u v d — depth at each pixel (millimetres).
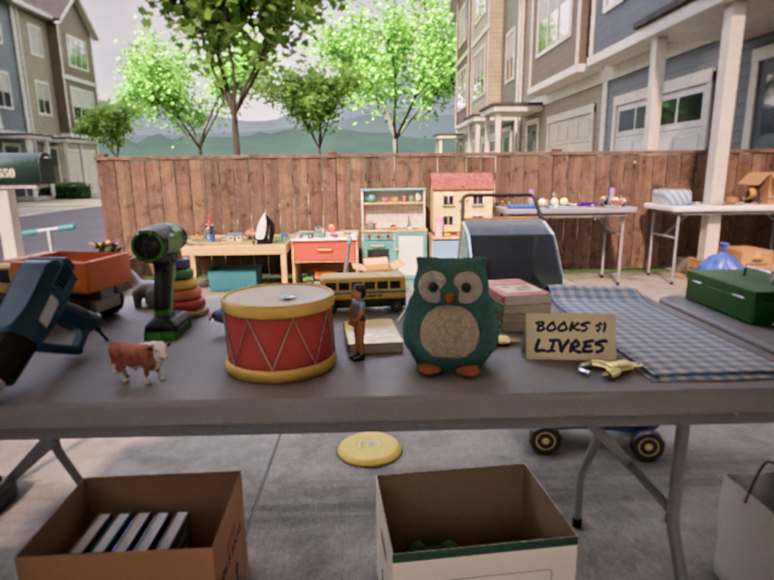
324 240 5007
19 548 1670
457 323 965
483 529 1569
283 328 949
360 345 1070
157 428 942
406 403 905
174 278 1270
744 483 1479
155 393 931
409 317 1011
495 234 3073
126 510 1524
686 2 5329
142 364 955
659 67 6174
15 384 978
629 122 9218
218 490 1528
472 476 1528
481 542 1578
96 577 1210
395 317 1390
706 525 1738
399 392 923
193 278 1422
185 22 6146
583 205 5263
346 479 2021
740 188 5771
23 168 3714
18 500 1916
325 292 1054
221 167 5590
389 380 976
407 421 951
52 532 1332
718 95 5047
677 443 1132
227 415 902
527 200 5741
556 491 1931
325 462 2141
